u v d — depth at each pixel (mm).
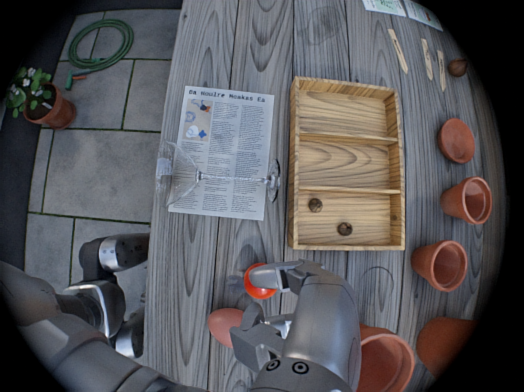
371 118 425
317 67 436
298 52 437
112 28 1304
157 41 1311
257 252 400
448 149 433
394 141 396
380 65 445
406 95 443
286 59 434
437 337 352
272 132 419
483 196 376
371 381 322
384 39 453
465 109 452
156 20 1323
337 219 404
